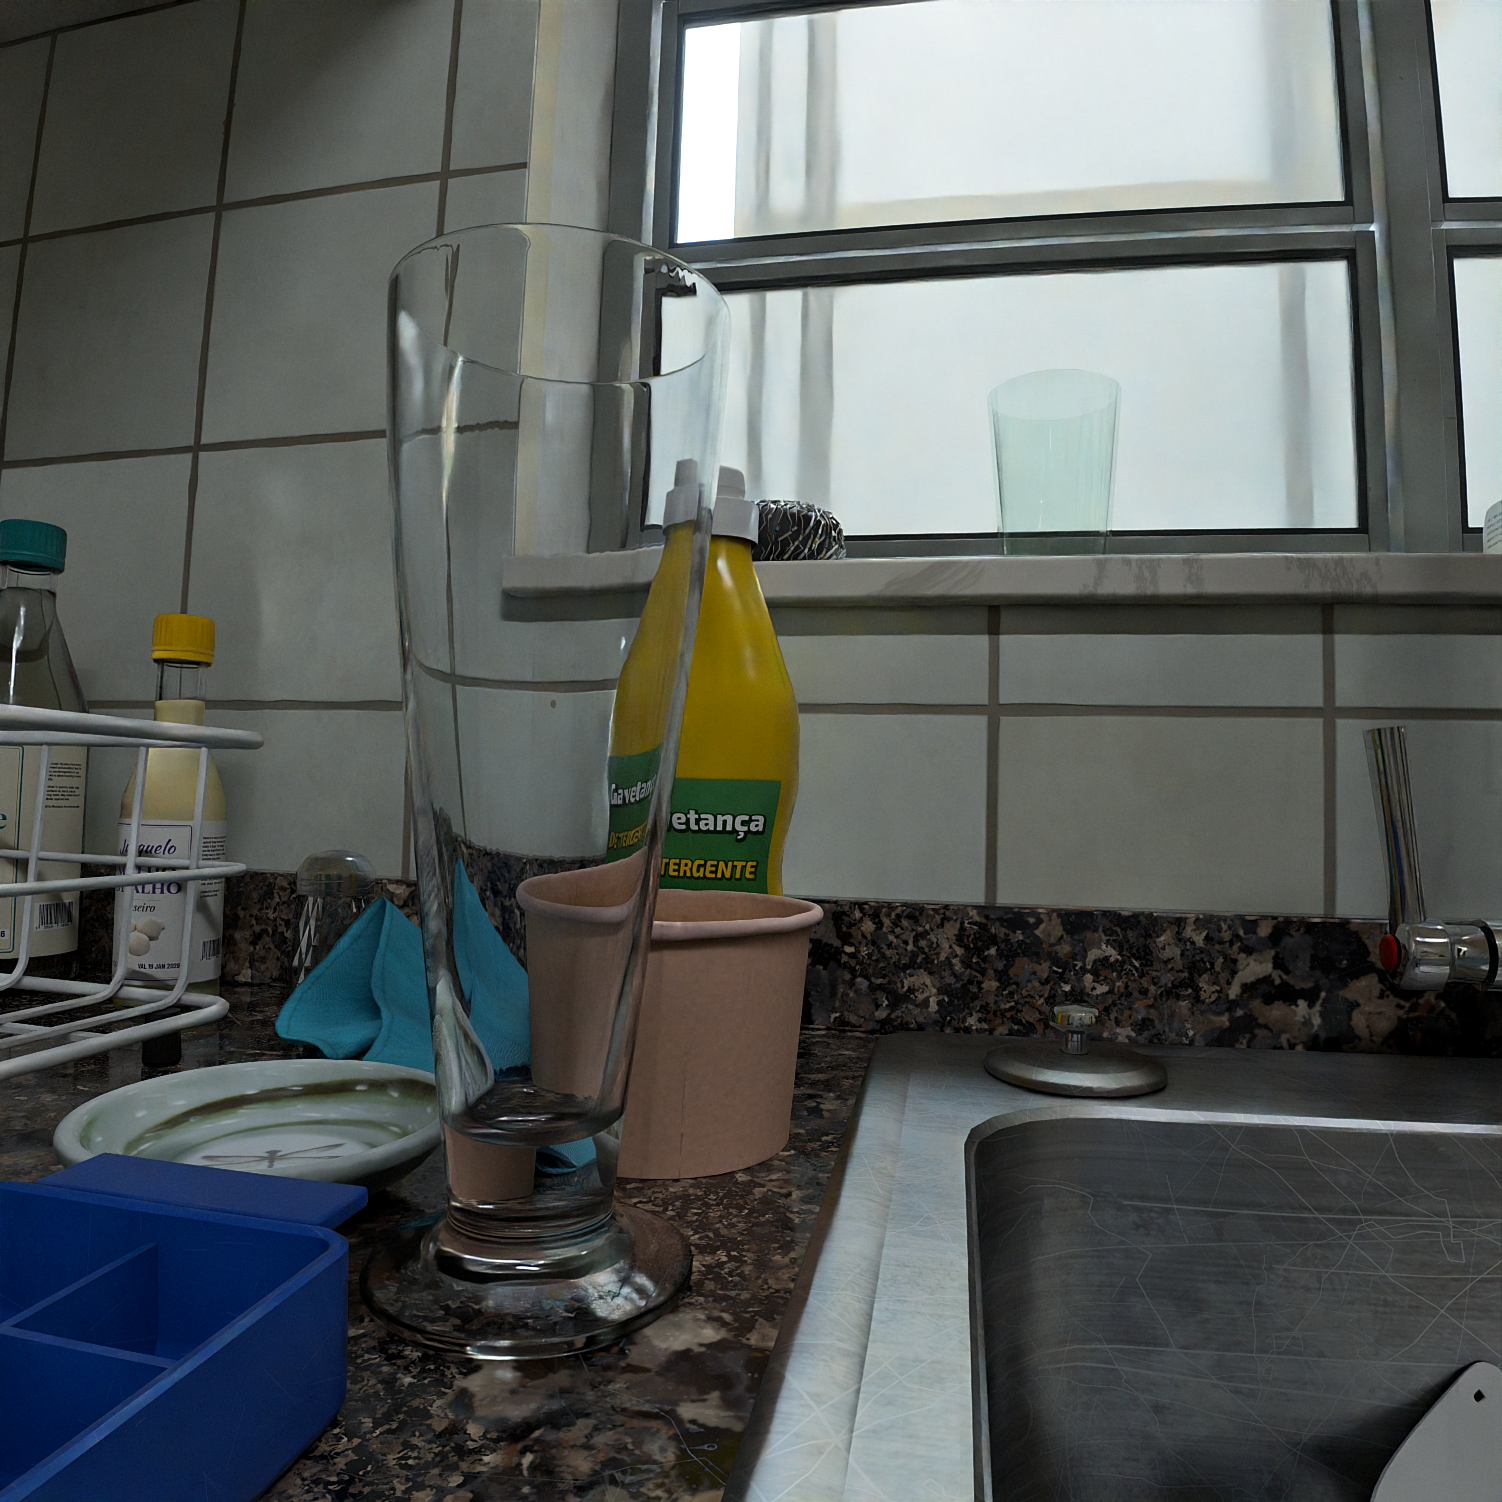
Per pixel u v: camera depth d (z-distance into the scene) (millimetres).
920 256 626
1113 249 603
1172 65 607
